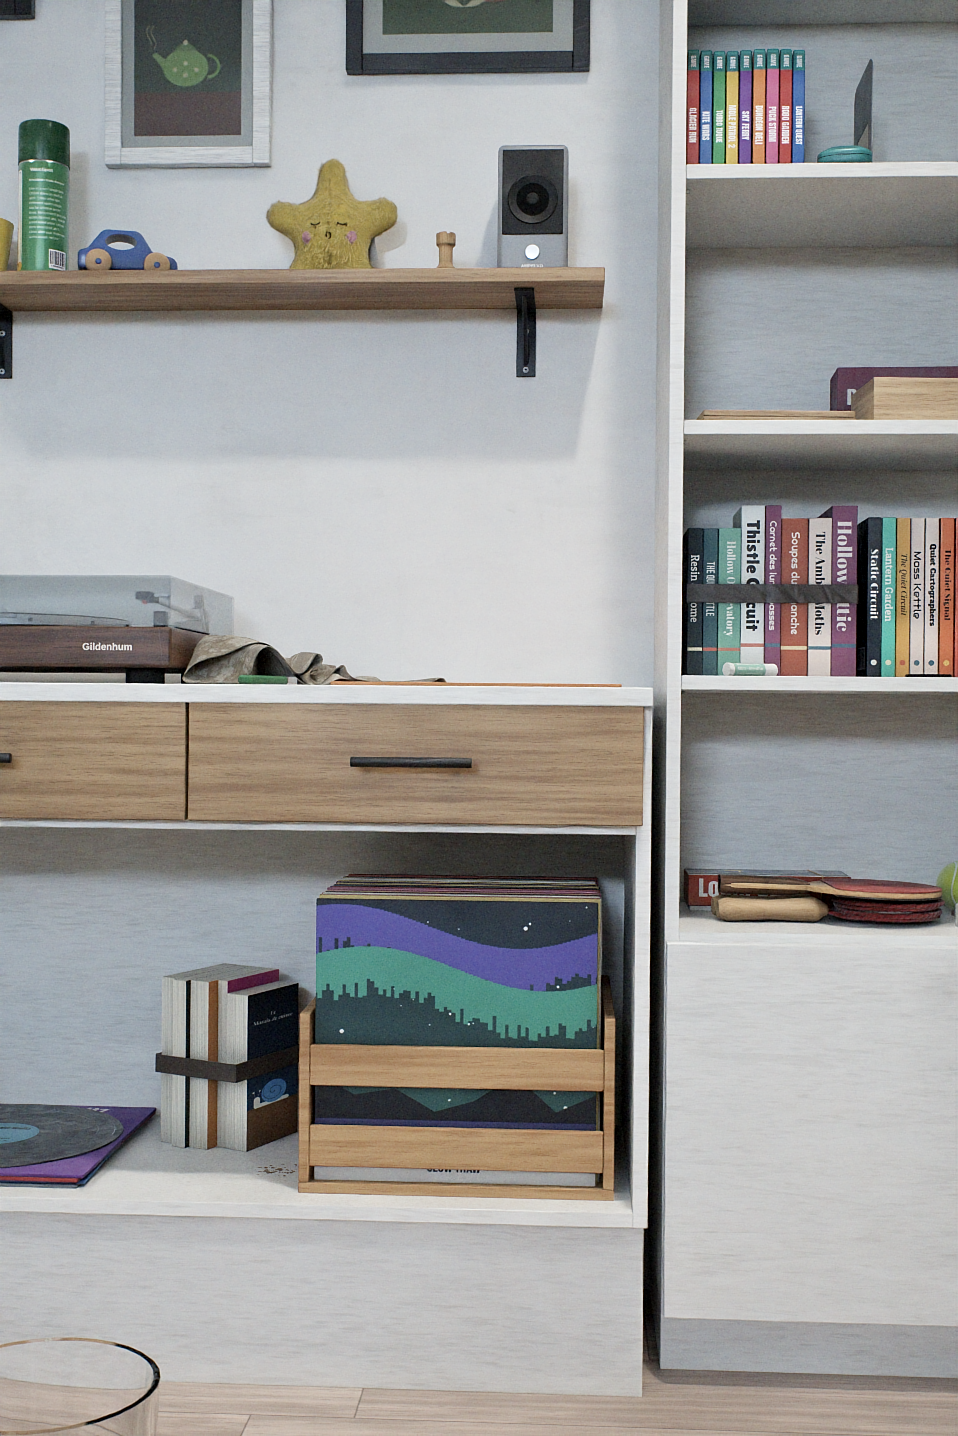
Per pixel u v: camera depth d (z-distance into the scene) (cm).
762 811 212.7
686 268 213.1
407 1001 183.2
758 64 194.7
